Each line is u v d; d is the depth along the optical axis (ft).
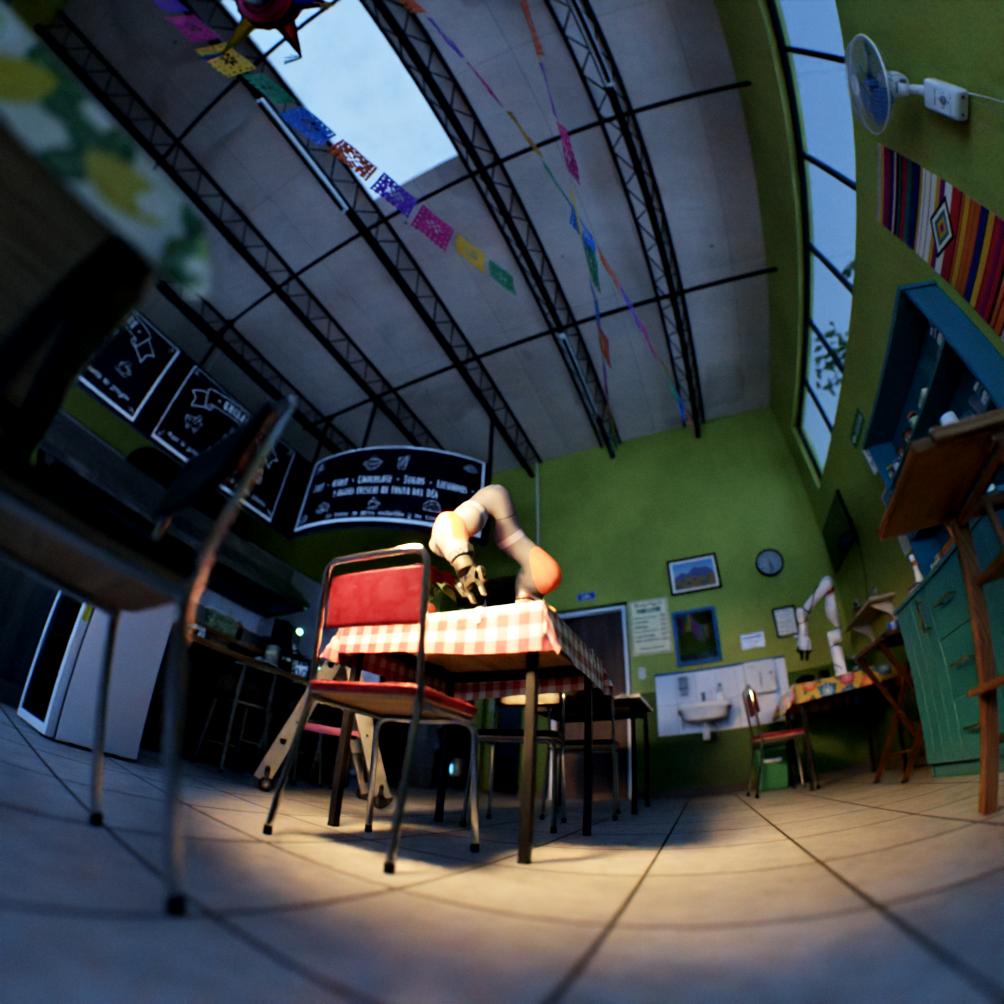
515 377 16.429
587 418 17.885
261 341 15.471
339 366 16.481
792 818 4.013
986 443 1.776
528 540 6.628
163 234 1.187
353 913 1.623
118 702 4.833
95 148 0.907
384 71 7.978
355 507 13.921
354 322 14.723
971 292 3.193
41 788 1.894
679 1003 0.785
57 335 1.720
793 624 11.740
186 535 13.474
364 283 13.377
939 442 1.898
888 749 5.520
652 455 17.666
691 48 6.417
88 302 1.428
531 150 8.807
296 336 15.279
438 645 4.534
